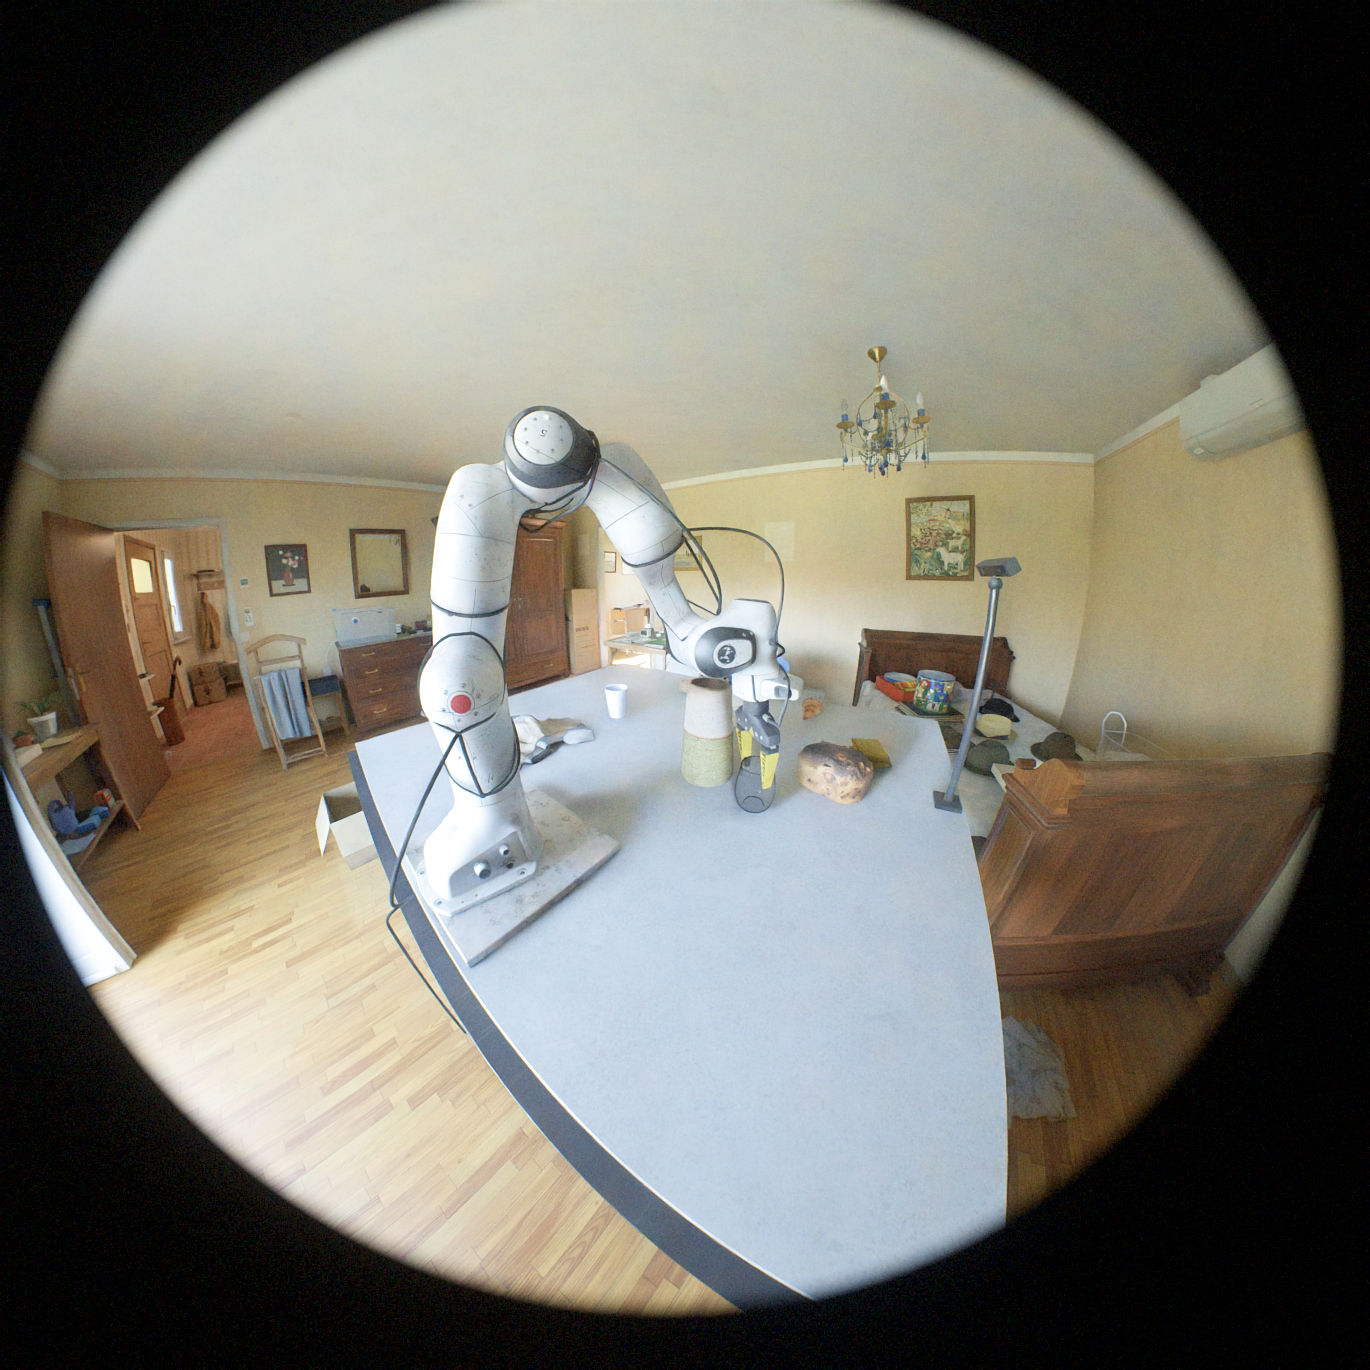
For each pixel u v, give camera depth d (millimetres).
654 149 427
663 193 552
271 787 1534
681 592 603
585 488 420
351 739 2348
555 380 1523
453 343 1092
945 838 488
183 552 2488
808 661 3142
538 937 360
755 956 338
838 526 2762
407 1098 412
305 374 976
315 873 1049
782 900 422
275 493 1872
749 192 537
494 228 603
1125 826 411
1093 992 464
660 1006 280
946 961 278
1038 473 1735
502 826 439
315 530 2207
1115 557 1339
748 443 2471
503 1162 331
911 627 2544
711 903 426
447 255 656
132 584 1423
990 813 844
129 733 952
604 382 1585
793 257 747
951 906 353
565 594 4292
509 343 1168
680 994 294
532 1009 265
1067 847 484
